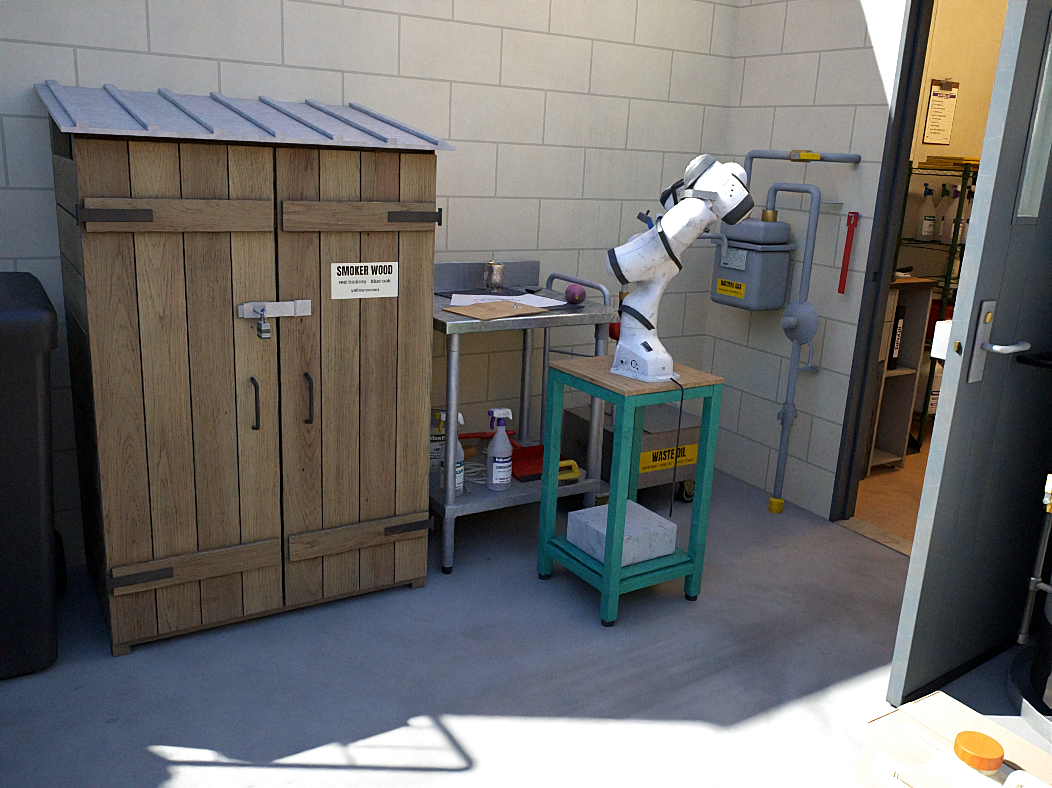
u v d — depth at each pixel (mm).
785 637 2751
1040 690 2416
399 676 2447
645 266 2636
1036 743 2302
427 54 3159
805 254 3462
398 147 2456
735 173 2559
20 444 2145
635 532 2841
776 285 3653
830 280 3552
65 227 2461
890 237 3375
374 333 2611
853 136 3399
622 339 2758
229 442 2465
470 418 3628
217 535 2513
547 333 3618
